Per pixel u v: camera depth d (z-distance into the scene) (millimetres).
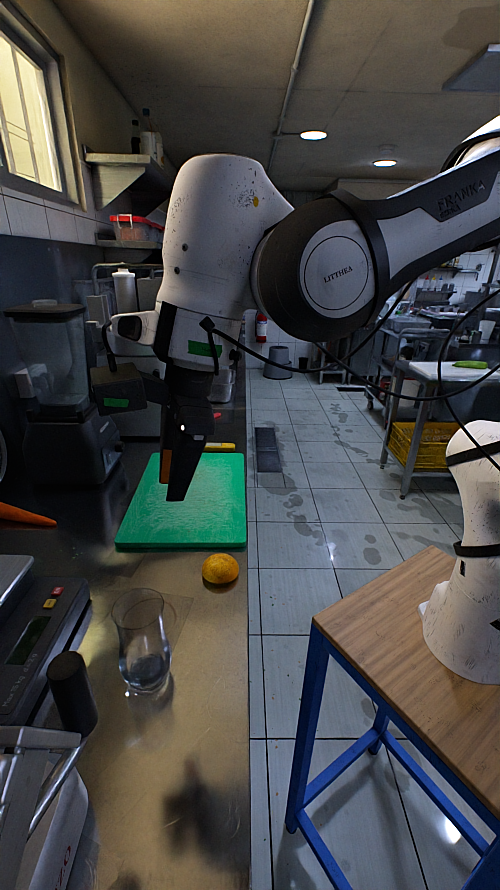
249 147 2971
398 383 2689
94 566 803
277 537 2227
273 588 1878
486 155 283
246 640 654
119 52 1650
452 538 2252
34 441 1017
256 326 5453
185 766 489
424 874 1006
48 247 1297
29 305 966
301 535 2248
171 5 1338
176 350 362
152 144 1893
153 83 1932
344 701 1399
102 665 608
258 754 1243
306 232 264
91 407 1093
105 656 622
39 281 1243
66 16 1412
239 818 444
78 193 1597
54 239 1357
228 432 1449
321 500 2586
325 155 3142
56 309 903
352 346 4848
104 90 1819
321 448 3314
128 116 2194
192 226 324
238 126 2517
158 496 1020
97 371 388
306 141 2793
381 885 986
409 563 840
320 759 1234
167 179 1954
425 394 2278
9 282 1084
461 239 296
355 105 2142
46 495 1039
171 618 690
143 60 1711
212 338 357
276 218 351
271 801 1135
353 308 287
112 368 383
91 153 1586
